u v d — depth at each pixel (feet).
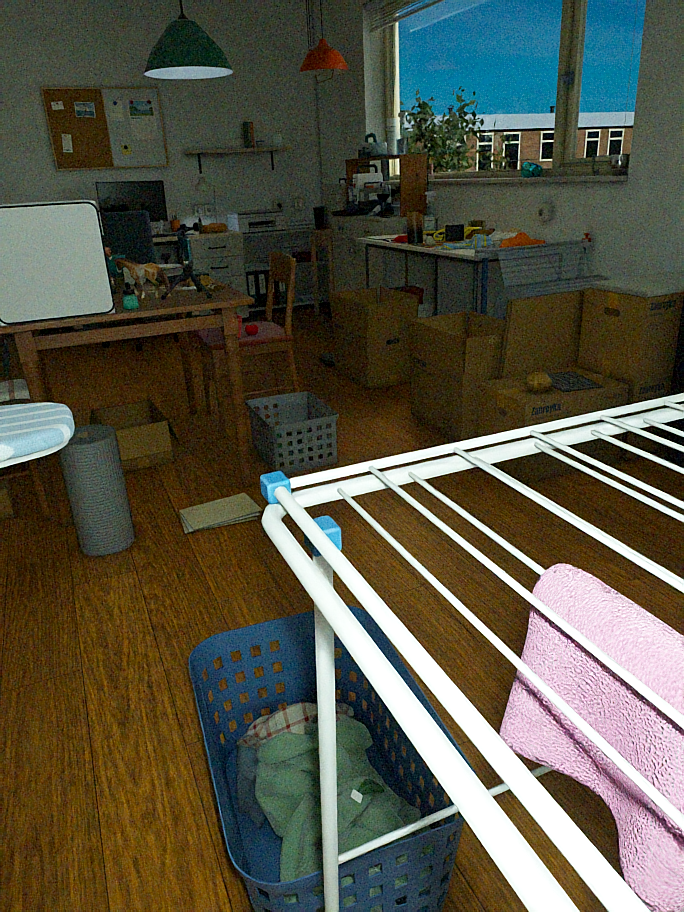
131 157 18.561
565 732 1.180
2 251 6.810
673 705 0.971
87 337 7.509
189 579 6.932
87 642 6.053
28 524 8.239
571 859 0.718
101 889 3.923
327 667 1.792
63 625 6.305
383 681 1.040
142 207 18.645
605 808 4.257
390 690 1.021
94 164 18.264
